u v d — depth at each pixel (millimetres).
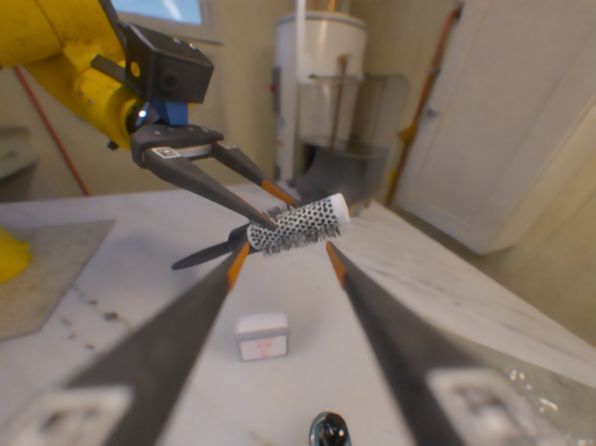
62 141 1294
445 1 870
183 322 72
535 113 528
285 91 1119
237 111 1538
